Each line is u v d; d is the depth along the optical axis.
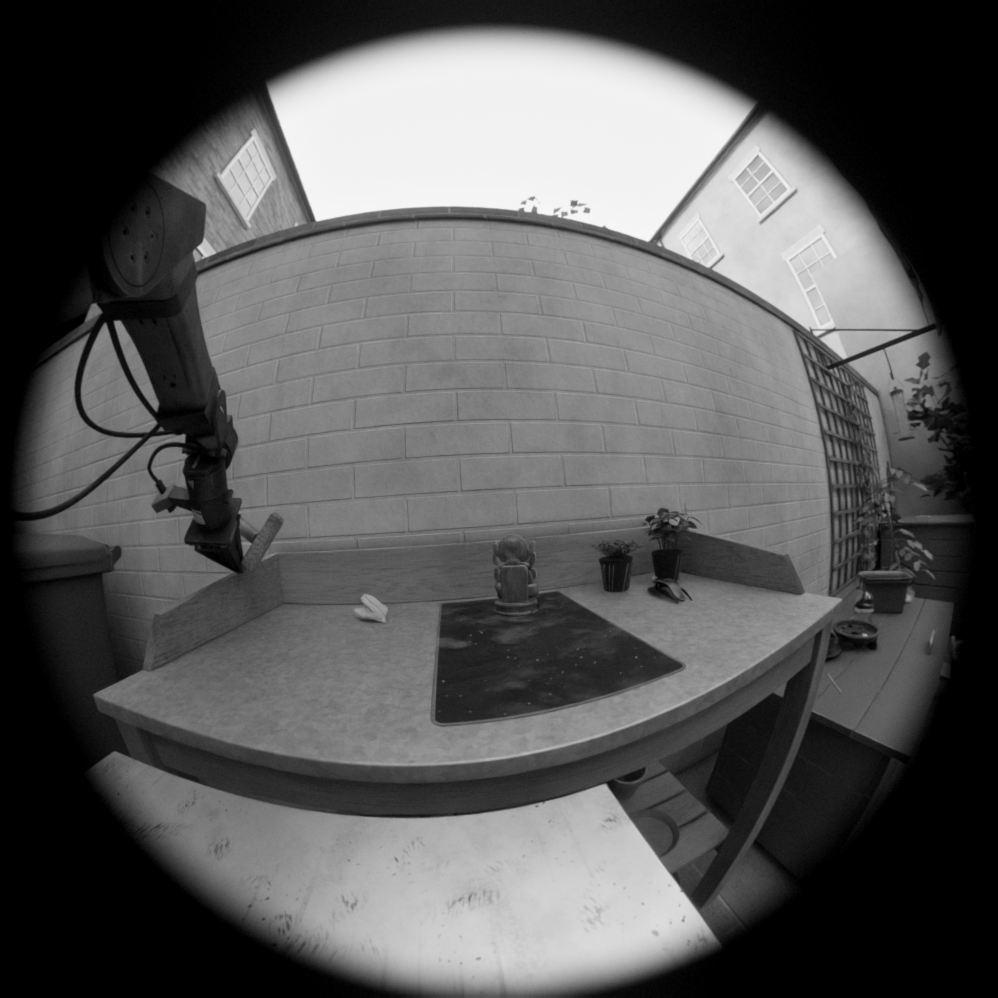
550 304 0.670
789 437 0.823
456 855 0.090
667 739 0.192
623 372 0.692
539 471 0.649
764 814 0.222
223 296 0.524
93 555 0.298
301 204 3.635
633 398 0.693
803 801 0.247
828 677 0.370
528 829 0.107
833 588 0.890
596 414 0.674
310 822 0.095
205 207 0.075
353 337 0.594
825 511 0.872
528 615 0.455
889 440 1.209
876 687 0.251
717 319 0.779
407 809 0.158
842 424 0.946
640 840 0.084
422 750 0.158
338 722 0.179
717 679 0.187
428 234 0.627
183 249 0.076
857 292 1.083
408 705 0.216
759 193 2.425
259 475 0.554
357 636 0.378
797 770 0.297
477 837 0.103
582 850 0.087
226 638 0.304
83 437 0.408
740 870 0.261
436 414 0.620
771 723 0.414
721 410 0.749
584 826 0.103
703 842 0.282
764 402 0.799
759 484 0.770
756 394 0.791
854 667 0.344
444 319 0.627
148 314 0.090
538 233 0.678
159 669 0.173
